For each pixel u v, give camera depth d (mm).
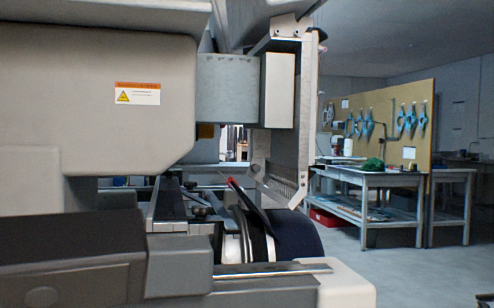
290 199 594
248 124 646
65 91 476
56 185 476
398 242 4272
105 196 847
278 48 585
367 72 8182
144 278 132
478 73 6350
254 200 2487
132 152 496
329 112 6449
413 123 4186
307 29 559
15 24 463
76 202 552
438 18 4390
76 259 118
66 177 495
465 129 6614
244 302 329
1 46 459
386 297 2802
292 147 574
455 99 6852
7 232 121
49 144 476
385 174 3881
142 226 137
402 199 4698
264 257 584
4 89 462
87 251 121
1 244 116
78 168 484
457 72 6811
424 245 4036
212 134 823
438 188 6793
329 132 6166
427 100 4015
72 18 452
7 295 114
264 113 558
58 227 127
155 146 502
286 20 530
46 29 468
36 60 468
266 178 738
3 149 462
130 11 421
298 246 598
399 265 3506
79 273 119
